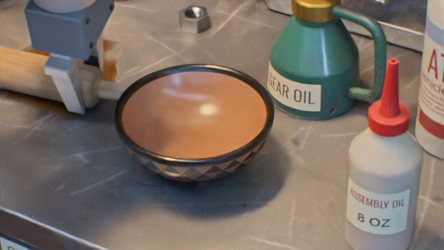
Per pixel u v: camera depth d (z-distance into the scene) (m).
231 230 0.980
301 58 1.068
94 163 1.056
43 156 1.067
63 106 1.126
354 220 0.934
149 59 1.187
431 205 0.997
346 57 1.076
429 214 0.988
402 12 1.240
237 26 1.232
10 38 1.227
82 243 0.975
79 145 1.078
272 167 1.045
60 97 1.110
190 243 0.969
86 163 1.057
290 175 1.035
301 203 1.005
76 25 0.991
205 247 0.964
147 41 1.214
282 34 1.088
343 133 1.081
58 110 1.121
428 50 0.995
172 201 1.012
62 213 1.003
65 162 1.059
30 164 1.058
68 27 0.997
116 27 1.238
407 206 0.915
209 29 1.229
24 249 1.047
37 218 0.999
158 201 1.012
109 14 1.056
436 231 0.971
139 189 1.026
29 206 1.012
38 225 0.995
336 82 1.076
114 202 1.013
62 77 1.034
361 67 1.165
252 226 0.983
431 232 0.970
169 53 1.195
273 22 1.236
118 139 1.084
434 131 1.031
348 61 1.078
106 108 1.123
